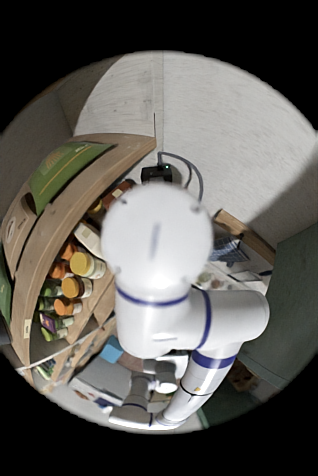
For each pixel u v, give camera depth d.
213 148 0.174
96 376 0.649
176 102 0.110
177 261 0.093
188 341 0.111
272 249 0.269
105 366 0.930
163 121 0.165
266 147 0.098
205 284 0.734
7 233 0.091
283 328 0.087
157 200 0.088
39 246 0.112
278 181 0.130
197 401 0.067
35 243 0.114
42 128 0.109
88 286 0.342
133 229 0.092
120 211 0.090
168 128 0.178
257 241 0.286
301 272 0.110
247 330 0.106
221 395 0.292
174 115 0.142
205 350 0.122
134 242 0.093
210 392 0.076
